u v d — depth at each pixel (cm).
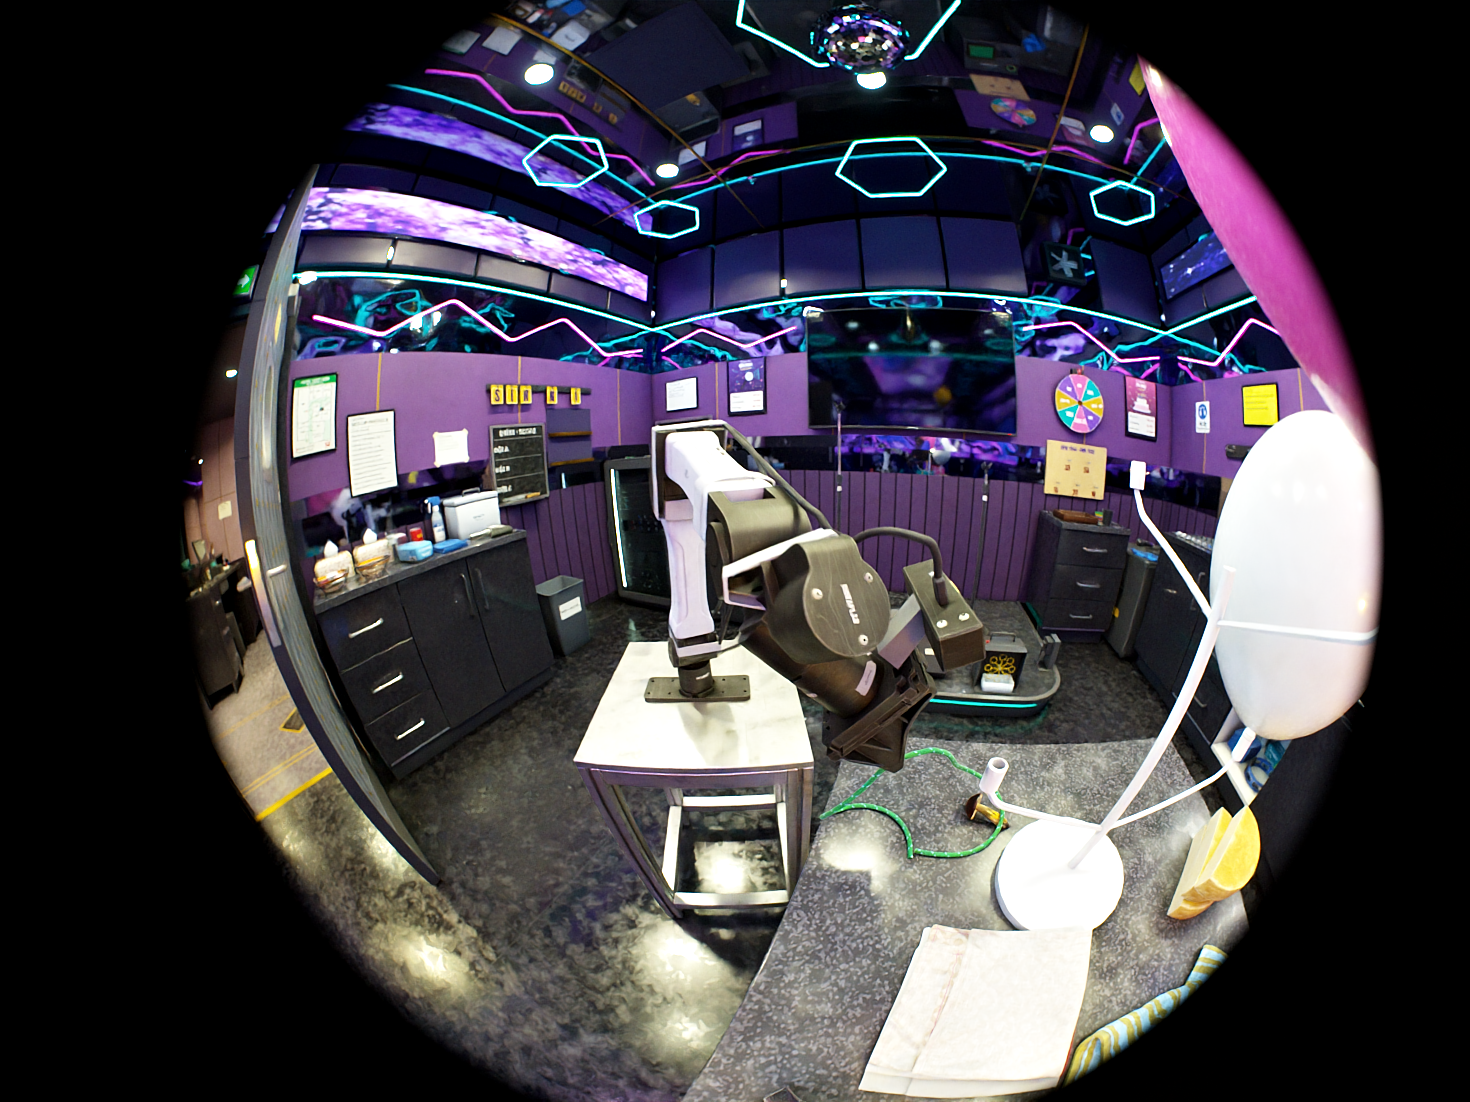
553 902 59.1
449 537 138.1
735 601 24.6
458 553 116.4
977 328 191.3
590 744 48.7
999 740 126.7
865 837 33.2
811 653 20.1
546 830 84.6
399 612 88.8
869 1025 11.3
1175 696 100.9
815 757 131.8
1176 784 23.6
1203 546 98.3
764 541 26.7
